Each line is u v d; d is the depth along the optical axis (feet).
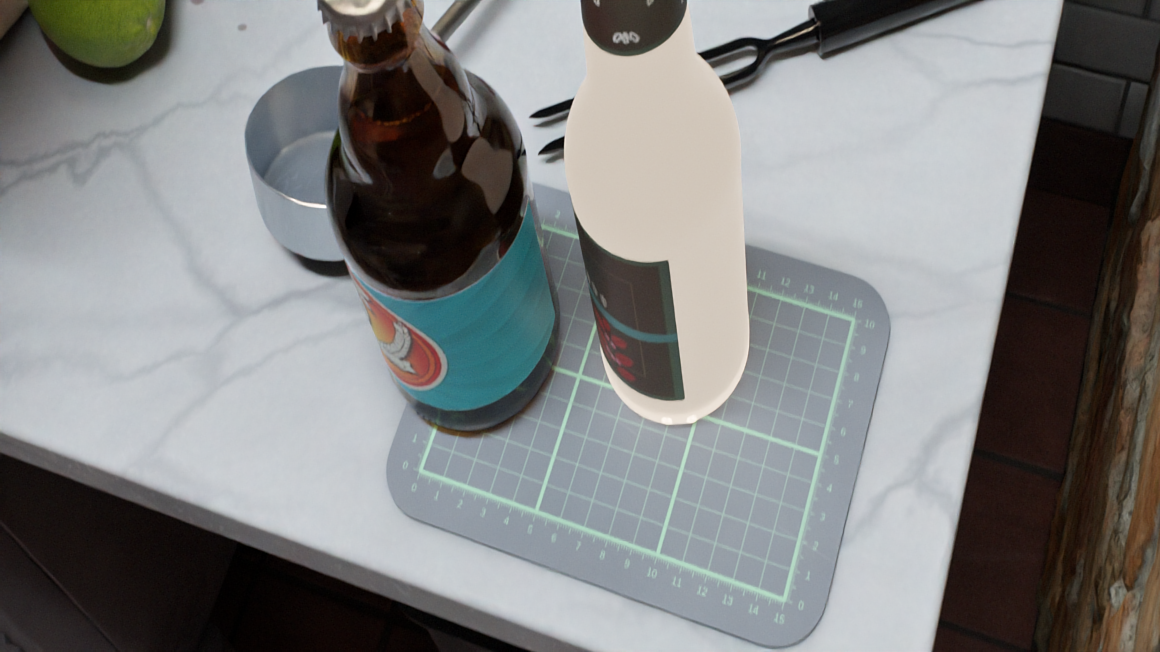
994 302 1.975
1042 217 5.394
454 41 2.263
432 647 5.041
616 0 1.419
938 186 2.055
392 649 5.056
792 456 1.913
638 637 1.855
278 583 5.208
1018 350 5.200
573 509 1.923
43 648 3.881
